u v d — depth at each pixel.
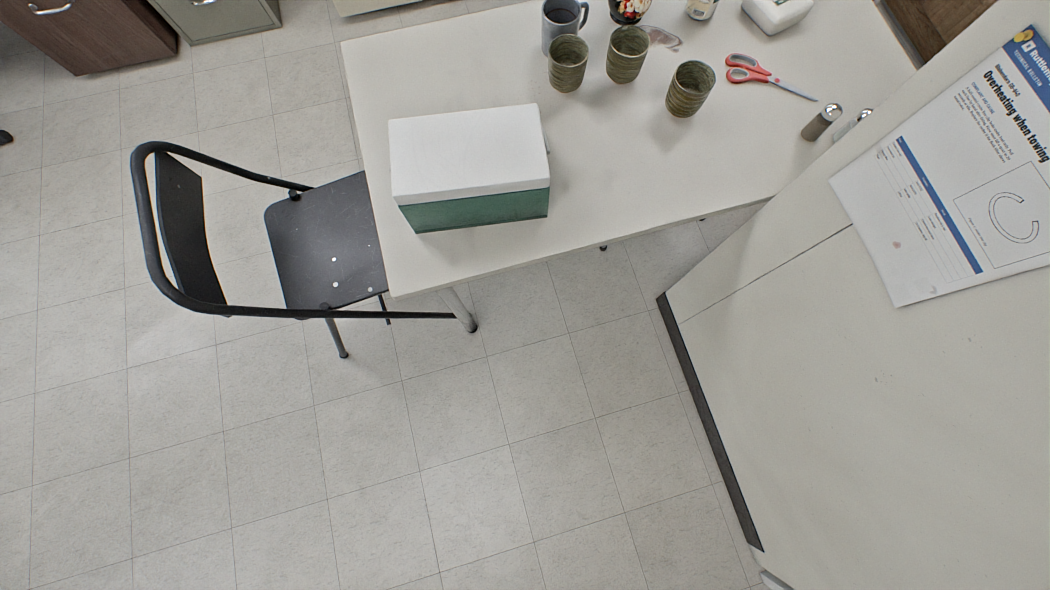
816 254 0.739
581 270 1.583
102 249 1.593
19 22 1.532
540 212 0.804
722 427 1.299
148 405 1.442
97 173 1.680
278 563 1.316
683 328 1.387
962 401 0.559
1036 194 0.427
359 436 1.419
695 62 0.827
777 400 0.973
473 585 1.304
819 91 0.917
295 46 1.855
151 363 1.480
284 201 1.151
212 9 1.734
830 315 0.745
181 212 0.888
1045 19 0.390
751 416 1.108
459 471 1.392
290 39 1.865
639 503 1.369
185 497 1.365
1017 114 0.425
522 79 0.921
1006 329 0.487
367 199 1.155
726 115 0.899
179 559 1.317
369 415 1.438
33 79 1.799
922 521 0.671
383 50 0.939
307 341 1.504
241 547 1.328
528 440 1.419
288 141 1.725
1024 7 0.401
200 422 1.428
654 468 1.398
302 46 1.855
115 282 1.558
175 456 1.398
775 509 1.116
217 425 1.425
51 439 1.410
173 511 1.354
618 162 0.866
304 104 1.774
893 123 0.549
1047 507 0.495
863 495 0.784
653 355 1.499
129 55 1.745
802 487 0.969
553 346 1.505
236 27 1.826
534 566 1.319
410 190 0.679
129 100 1.773
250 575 1.307
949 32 1.671
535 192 0.727
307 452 1.404
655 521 1.355
